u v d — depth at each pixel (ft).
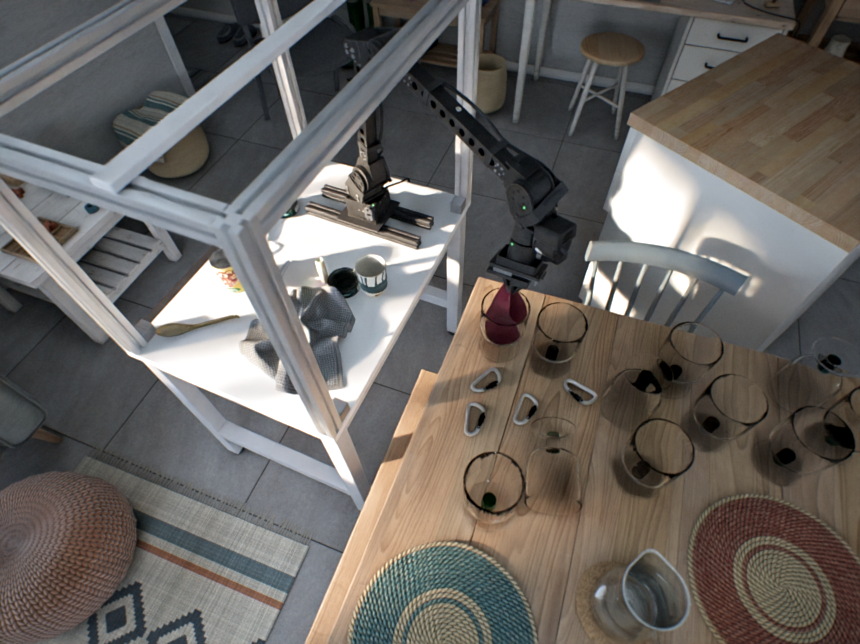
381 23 10.064
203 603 4.991
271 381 3.865
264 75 10.984
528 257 3.173
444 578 2.892
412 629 2.746
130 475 5.769
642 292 5.706
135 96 8.718
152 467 5.838
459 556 2.963
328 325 4.123
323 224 4.878
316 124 2.314
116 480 5.738
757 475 3.225
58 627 4.410
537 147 9.291
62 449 5.986
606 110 9.961
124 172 2.052
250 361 3.922
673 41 8.849
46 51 2.805
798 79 4.919
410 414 4.583
